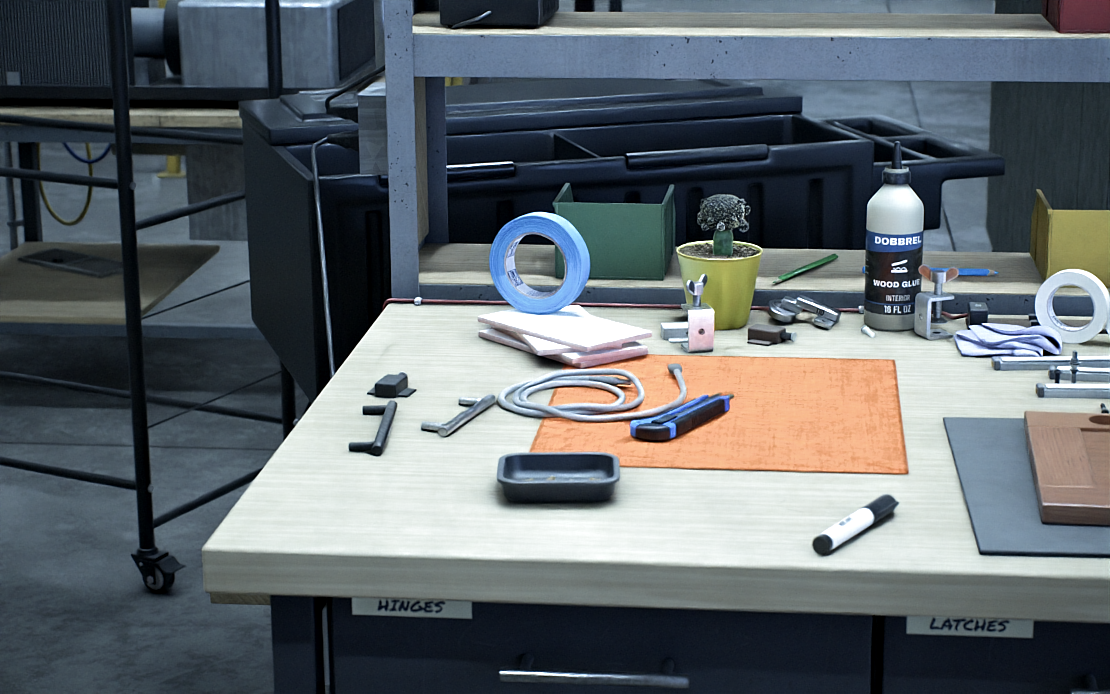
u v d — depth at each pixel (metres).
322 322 3.460
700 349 2.585
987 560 1.926
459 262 2.962
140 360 4.153
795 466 2.175
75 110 5.246
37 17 5.240
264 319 3.921
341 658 2.037
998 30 2.748
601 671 1.973
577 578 1.940
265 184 3.782
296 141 3.694
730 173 3.605
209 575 1.978
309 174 3.436
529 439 2.271
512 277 2.661
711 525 2.017
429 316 2.764
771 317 2.746
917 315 2.647
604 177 3.541
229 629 4.083
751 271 2.670
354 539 1.989
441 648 2.024
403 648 2.028
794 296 2.805
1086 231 2.777
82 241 7.304
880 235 2.649
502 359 2.568
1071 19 2.711
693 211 3.620
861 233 3.701
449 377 2.496
